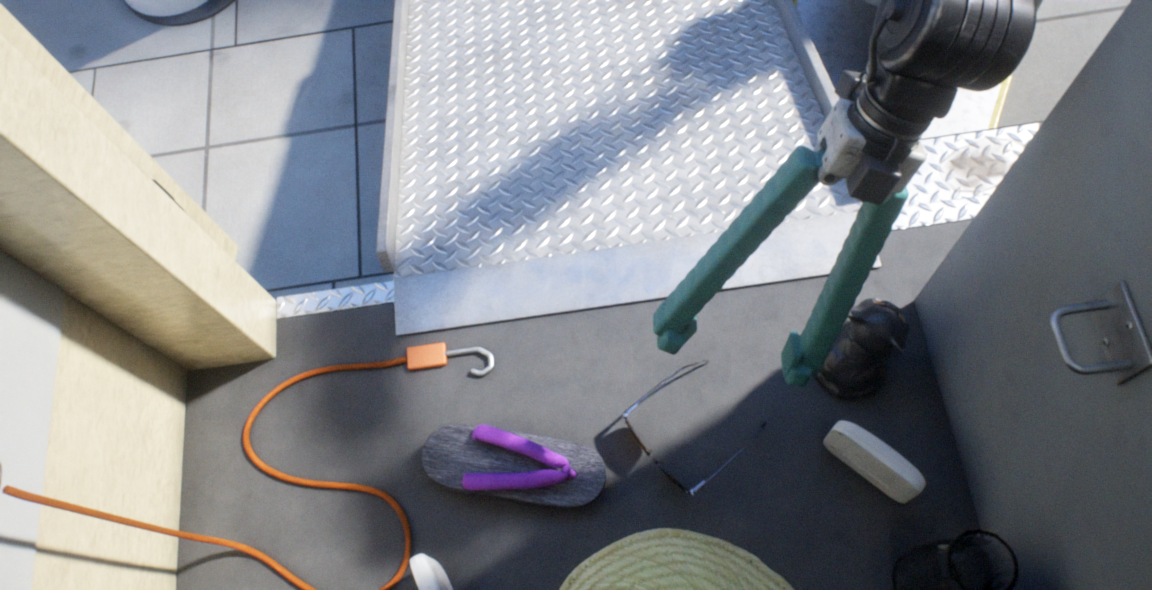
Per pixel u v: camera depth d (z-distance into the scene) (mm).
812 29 1770
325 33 2241
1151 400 717
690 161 1393
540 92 1555
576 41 1641
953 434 1149
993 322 985
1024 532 983
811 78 1465
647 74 1550
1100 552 829
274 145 2125
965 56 687
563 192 1384
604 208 1349
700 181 1361
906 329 1098
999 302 964
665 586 1088
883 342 1084
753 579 1094
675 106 1485
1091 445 818
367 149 2096
